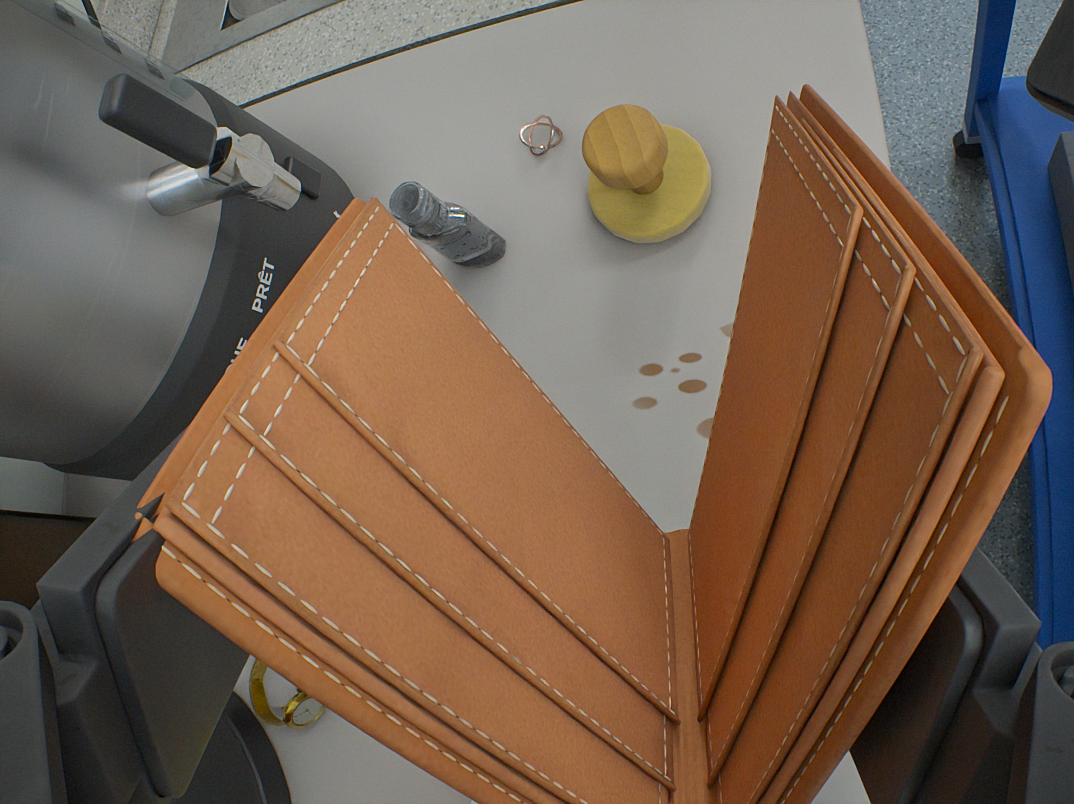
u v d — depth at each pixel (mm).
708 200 367
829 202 87
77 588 60
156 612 70
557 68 416
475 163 428
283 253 363
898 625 69
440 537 108
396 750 87
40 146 240
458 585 106
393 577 97
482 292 411
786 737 93
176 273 309
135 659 66
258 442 85
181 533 73
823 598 87
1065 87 100
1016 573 1024
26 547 412
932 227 71
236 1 567
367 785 393
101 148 266
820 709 83
